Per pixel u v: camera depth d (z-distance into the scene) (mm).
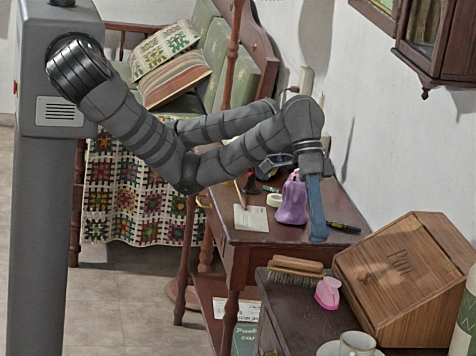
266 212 2587
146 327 3361
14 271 2334
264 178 2582
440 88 2206
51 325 2394
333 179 2883
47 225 2270
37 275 2317
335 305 1894
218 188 2699
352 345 1717
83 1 2188
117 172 3542
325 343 1739
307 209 2643
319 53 3167
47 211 2255
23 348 2400
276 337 1893
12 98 5003
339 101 2935
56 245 2306
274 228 2497
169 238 3696
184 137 2413
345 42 2904
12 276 2346
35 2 2117
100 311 3421
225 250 2574
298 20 3442
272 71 3511
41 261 2304
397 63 2477
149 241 3674
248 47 3840
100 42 2034
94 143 3606
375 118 2619
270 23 3856
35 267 2308
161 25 4917
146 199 3586
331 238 2485
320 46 3159
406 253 1900
